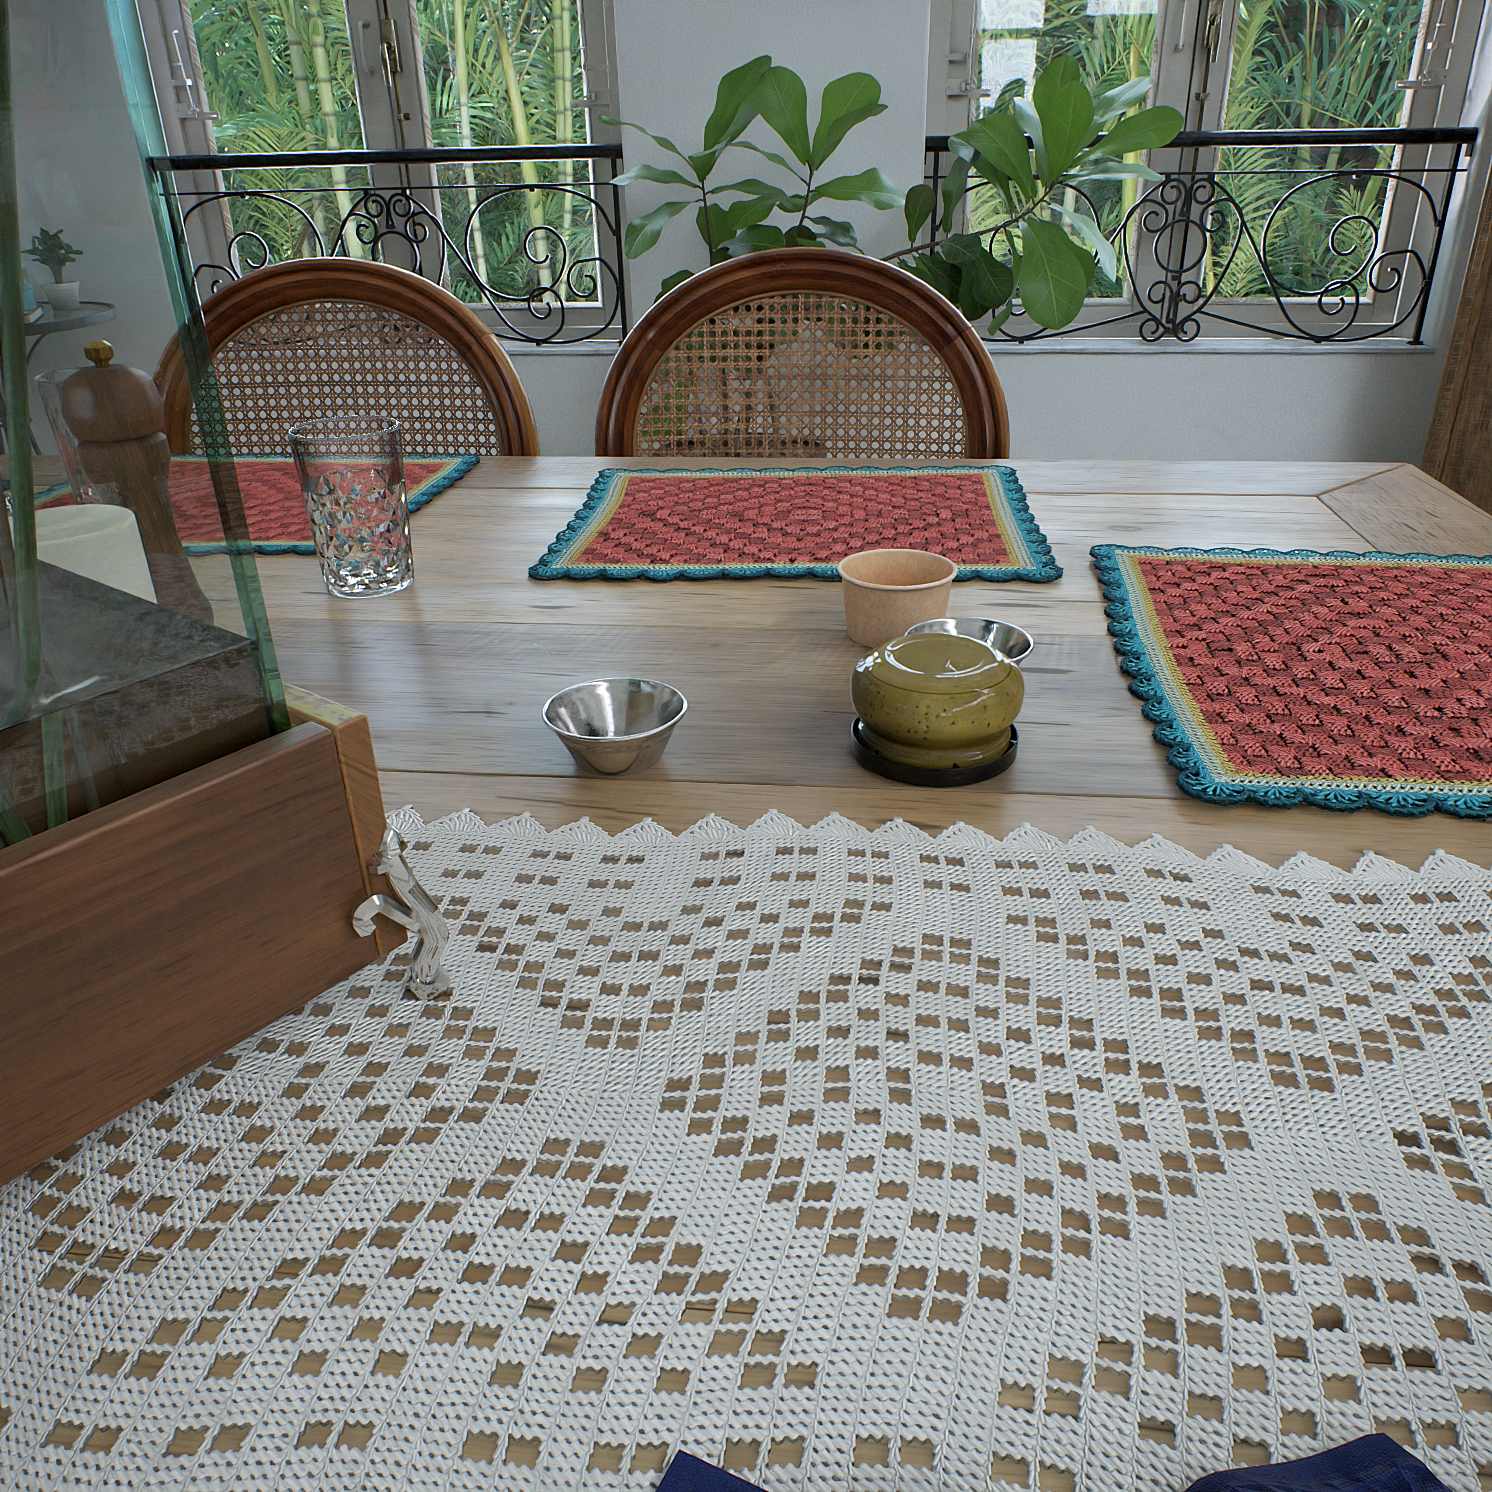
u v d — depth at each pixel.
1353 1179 0.352
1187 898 0.486
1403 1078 0.389
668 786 0.582
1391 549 0.881
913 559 0.764
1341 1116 0.374
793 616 0.784
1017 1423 0.288
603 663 0.719
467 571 0.881
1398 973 0.441
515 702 0.672
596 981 0.444
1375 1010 0.419
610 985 0.444
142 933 0.345
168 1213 0.350
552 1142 0.375
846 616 0.744
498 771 0.599
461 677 0.705
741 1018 0.423
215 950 0.366
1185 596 0.793
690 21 2.617
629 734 0.629
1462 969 0.439
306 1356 0.309
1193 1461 0.278
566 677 0.702
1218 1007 0.423
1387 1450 0.271
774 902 0.487
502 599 0.825
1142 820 0.543
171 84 2.909
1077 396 2.889
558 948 0.465
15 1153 0.331
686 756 0.609
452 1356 0.307
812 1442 0.285
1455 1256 0.327
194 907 0.357
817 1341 0.309
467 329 1.242
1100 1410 0.290
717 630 0.764
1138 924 0.468
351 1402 0.296
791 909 0.482
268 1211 0.353
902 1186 0.357
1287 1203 0.344
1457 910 0.472
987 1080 0.393
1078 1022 0.421
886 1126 0.376
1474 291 2.402
